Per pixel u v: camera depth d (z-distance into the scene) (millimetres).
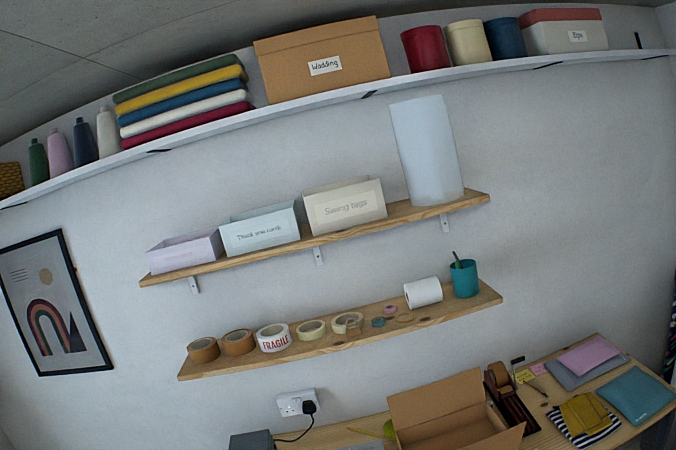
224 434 1470
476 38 1100
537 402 1234
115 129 1150
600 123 1325
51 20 545
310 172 1308
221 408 1446
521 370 1454
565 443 985
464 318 1427
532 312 1443
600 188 1371
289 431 1479
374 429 1382
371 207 1129
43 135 1228
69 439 1461
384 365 1443
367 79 1084
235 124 1108
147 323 1370
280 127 1278
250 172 1298
